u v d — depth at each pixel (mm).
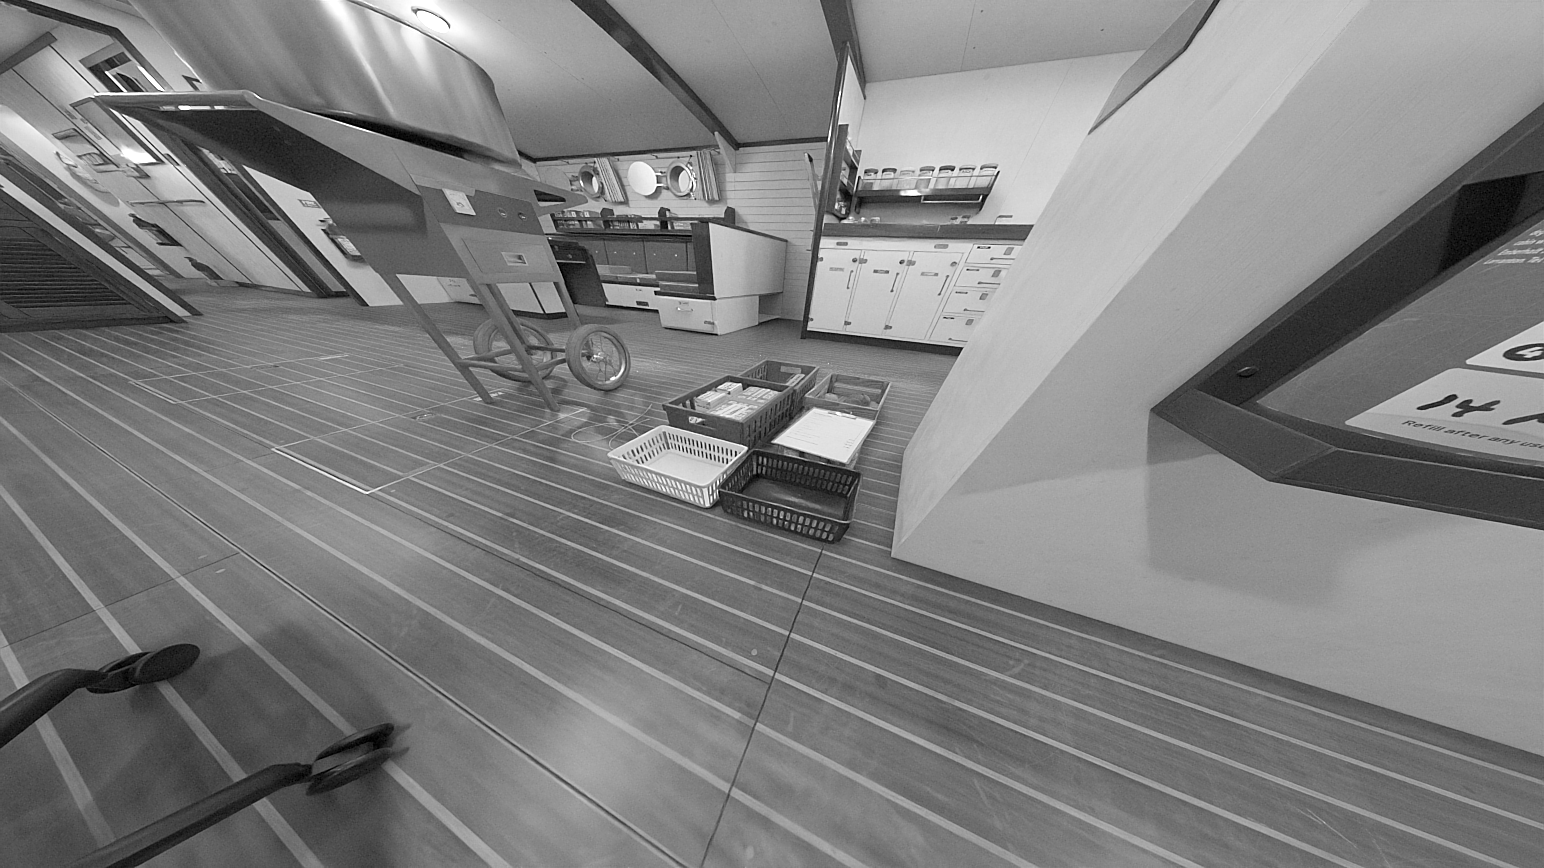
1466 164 158
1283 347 219
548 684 406
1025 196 1920
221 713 366
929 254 1876
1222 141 195
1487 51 141
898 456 964
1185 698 427
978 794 338
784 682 421
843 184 1916
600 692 401
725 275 2291
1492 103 148
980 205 1965
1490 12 136
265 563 539
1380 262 181
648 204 3233
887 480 848
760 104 2119
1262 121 172
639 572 559
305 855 284
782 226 2932
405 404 1119
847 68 1535
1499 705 363
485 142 690
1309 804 343
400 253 770
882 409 1295
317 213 2528
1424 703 400
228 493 684
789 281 3258
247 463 779
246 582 508
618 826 307
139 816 298
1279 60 177
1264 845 316
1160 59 311
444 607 488
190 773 324
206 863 278
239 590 496
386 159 604
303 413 1022
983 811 327
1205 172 199
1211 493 316
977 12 1367
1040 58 1565
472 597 504
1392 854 315
